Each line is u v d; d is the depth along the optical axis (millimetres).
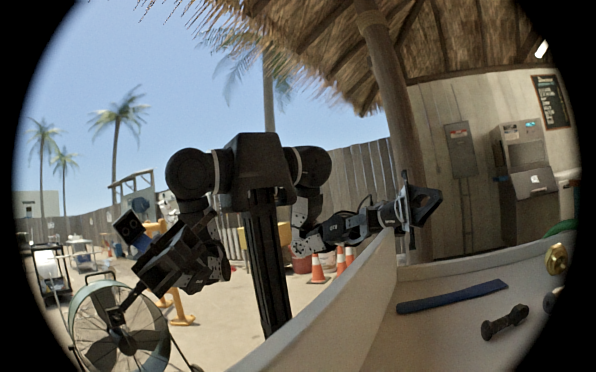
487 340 176
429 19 2658
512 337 159
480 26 2370
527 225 1880
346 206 4060
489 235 2727
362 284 242
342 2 1992
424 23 2746
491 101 2662
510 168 2123
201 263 458
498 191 2671
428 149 3154
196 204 504
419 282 425
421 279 434
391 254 419
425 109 3130
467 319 243
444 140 3051
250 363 103
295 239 714
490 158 2724
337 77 3072
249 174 535
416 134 1399
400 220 503
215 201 5350
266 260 562
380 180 3808
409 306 321
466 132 2788
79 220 11137
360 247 3954
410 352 221
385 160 3766
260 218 568
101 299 944
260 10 1507
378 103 4117
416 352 217
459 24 2554
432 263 428
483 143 2768
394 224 526
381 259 337
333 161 4150
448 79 2954
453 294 311
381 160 3795
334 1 1912
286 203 580
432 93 3087
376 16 1418
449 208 3025
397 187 3686
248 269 4201
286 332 135
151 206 6199
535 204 1831
